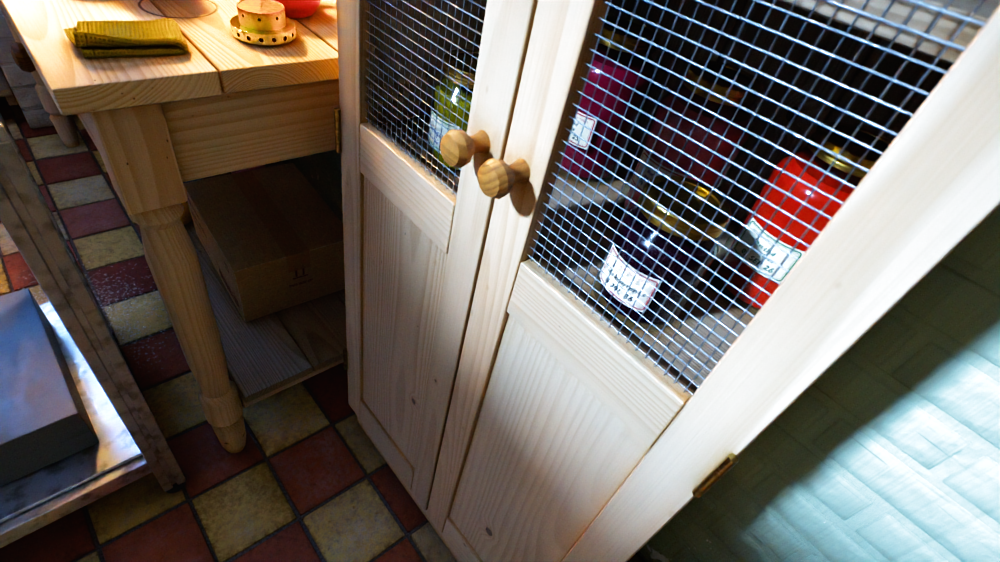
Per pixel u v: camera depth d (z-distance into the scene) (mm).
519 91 412
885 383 603
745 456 789
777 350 325
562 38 362
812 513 738
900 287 262
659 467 447
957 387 548
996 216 477
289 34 642
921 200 243
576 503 580
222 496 1038
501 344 579
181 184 648
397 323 778
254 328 1110
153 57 565
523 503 679
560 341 487
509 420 627
